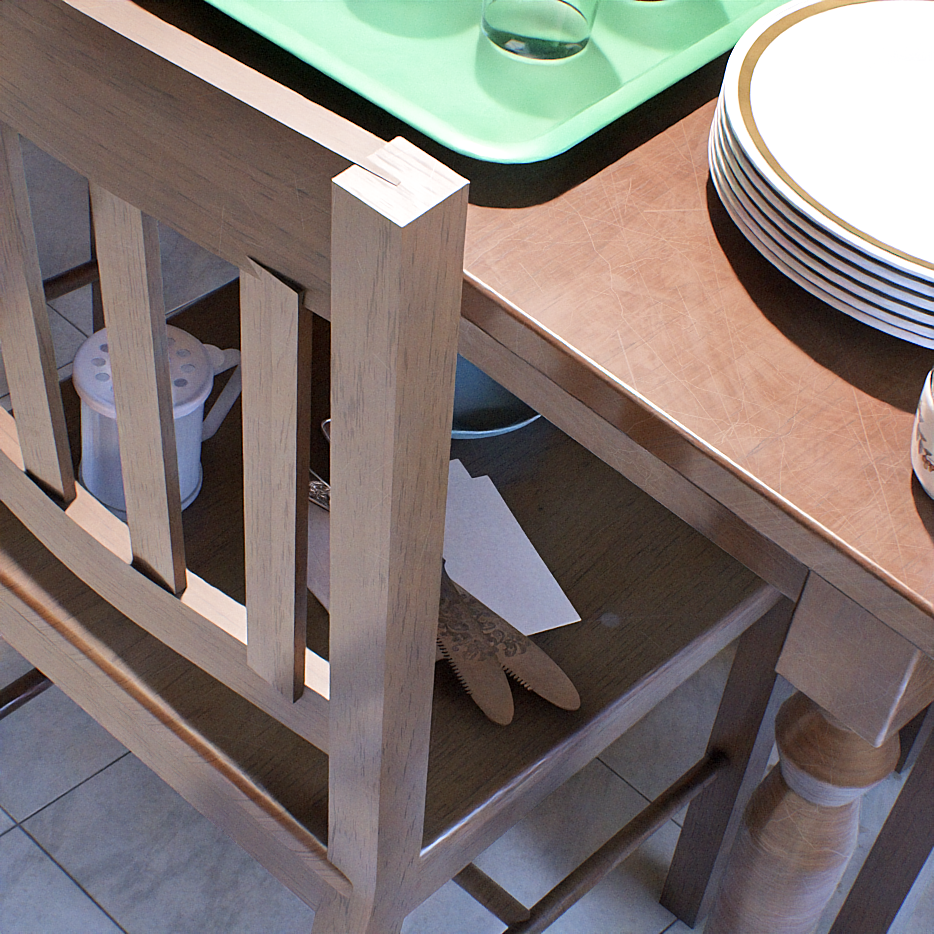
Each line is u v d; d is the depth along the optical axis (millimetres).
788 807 1037
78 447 1262
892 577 841
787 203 934
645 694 1196
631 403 901
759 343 936
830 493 871
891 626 850
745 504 879
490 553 1238
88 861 1588
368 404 790
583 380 917
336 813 1035
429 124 986
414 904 1138
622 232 982
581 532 1266
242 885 1590
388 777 982
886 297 918
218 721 1127
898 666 921
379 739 951
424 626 914
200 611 1023
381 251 725
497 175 1001
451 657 1165
